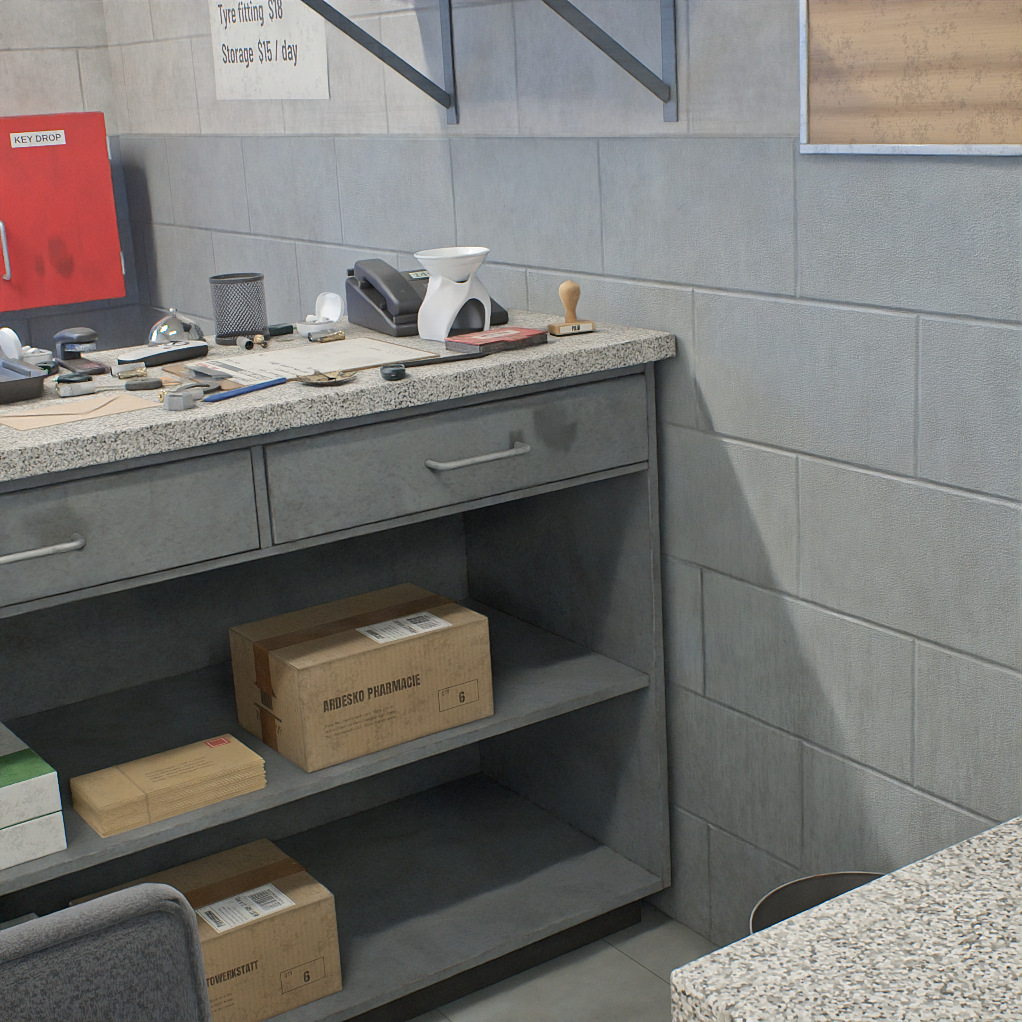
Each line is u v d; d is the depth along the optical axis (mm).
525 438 2171
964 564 1906
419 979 2253
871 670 2072
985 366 1822
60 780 2160
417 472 2084
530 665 2474
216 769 2065
